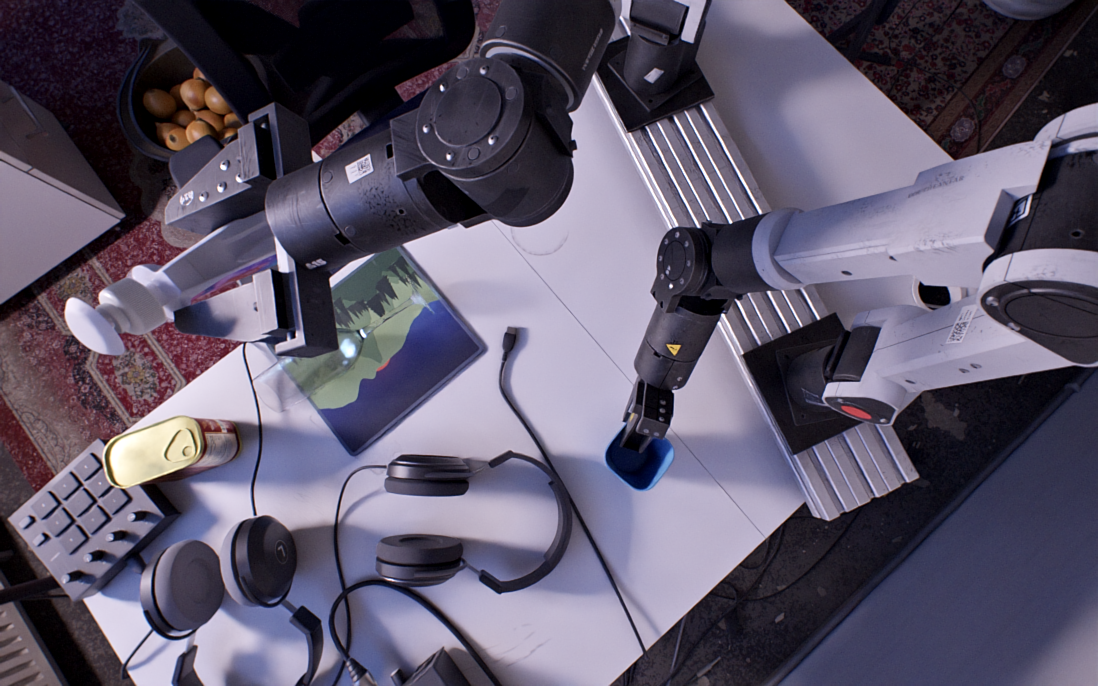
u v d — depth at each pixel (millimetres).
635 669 1358
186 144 1489
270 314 294
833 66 770
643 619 630
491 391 681
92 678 1355
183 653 585
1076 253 219
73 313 295
